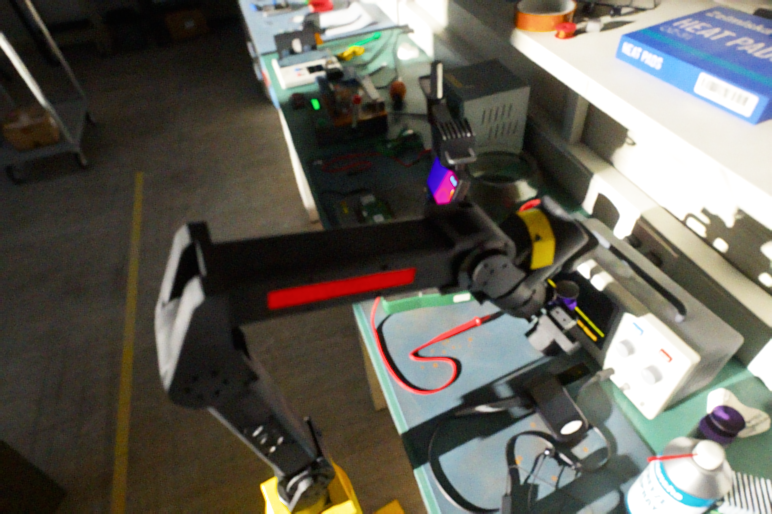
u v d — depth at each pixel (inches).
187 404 14.19
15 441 63.80
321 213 43.10
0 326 78.16
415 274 15.55
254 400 16.47
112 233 92.62
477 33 54.05
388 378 30.85
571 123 39.80
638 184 36.58
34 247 91.47
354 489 56.02
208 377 13.79
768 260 28.28
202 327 12.42
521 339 32.09
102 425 64.34
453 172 33.34
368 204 41.24
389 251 14.72
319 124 49.71
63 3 157.25
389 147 49.55
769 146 17.47
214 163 107.01
